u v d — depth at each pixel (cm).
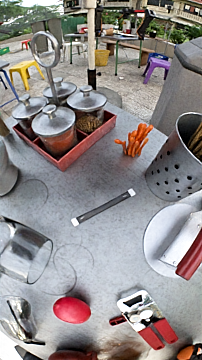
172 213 22.0
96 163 25.8
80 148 24.4
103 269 18.6
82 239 20.4
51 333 12.3
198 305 14.5
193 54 28.8
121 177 24.8
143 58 143.2
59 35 144.4
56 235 20.5
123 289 17.1
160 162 18.3
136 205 22.8
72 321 11.2
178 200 22.5
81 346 11.1
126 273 18.3
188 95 46.1
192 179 14.4
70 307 12.2
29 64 102.8
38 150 24.3
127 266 18.8
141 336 11.6
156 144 28.0
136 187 24.1
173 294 16.3
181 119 14.8
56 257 19.1
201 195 23.6
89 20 37.9
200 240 14.2
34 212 21.9
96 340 12.1
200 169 12.4
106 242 20.3
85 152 26.7
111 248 20.0
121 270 18.5
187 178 14.8
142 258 19.3
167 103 56.0
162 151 17.8
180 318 13.6
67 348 10.5
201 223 21.0
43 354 8.5
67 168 25.3
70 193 23.4
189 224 21.0
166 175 17.7
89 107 20.5
